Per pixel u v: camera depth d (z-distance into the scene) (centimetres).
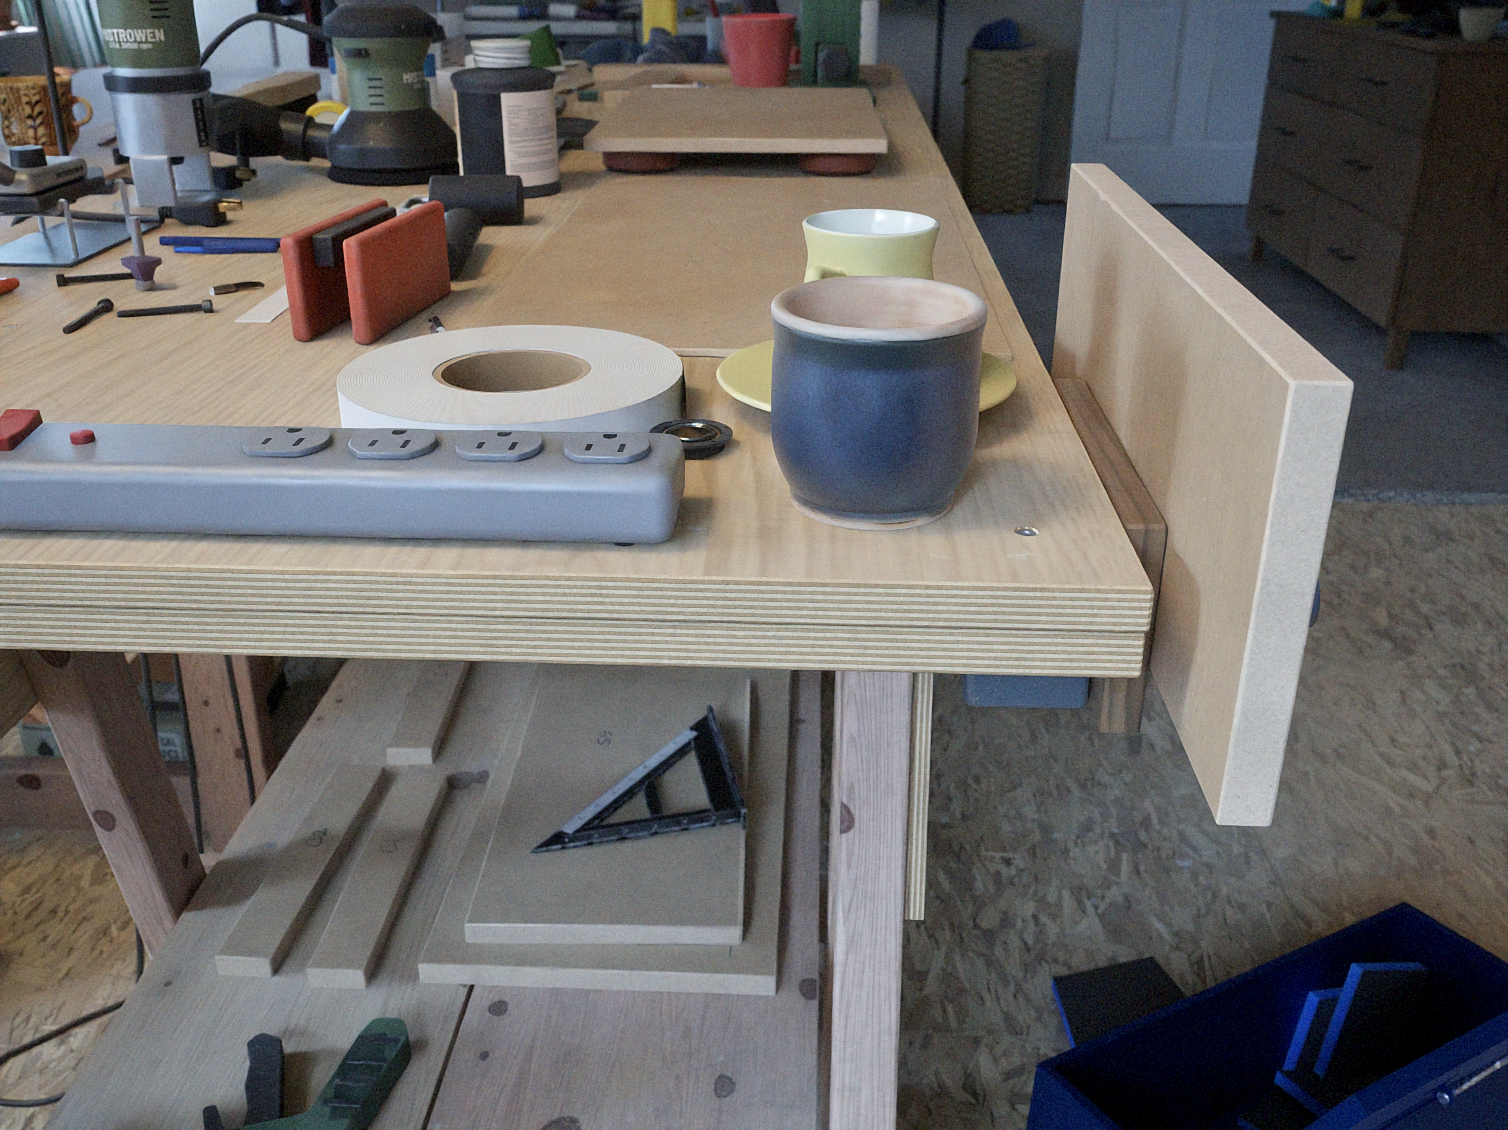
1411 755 199.9
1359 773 195.6
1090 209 73.8
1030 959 160.4
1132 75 565.8
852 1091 82.4
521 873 116.8
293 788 135.0
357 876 119.5
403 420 60.9
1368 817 186.0
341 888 121.1
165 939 115.0
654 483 52.0
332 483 52.5
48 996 154.6
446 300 88.7
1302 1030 138.4
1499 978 134.3
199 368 75.1
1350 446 318.2
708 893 114.5
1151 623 57.6
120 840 112.5
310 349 78.4
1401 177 358.8
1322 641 231.6
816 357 52.2
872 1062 81.9
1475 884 173.0
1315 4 435.8
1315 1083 136.8
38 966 159.1
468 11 530.7
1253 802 48.0
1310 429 42.4
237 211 109.7
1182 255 57.7
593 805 124.5
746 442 64.5
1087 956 160.9
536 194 121.4
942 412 52.8
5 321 83.8
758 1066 102.3
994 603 50.9
